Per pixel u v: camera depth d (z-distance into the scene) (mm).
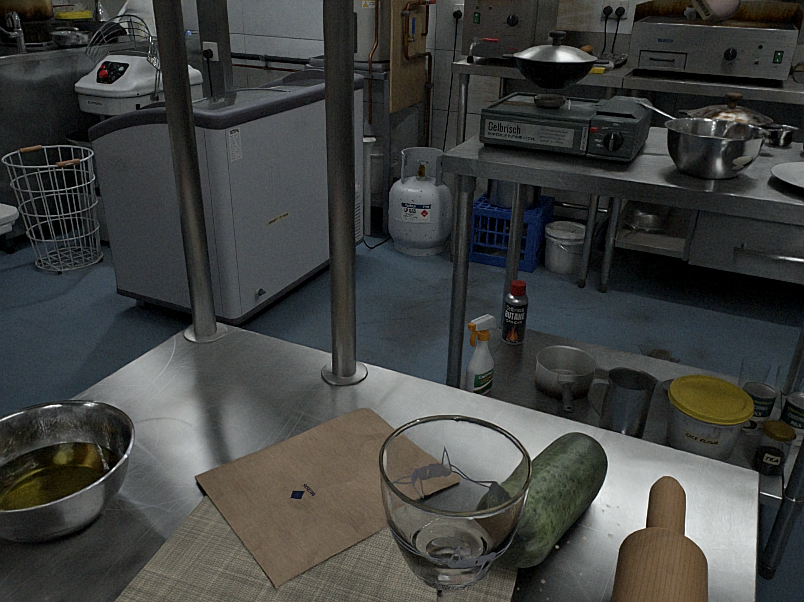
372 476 569
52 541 504
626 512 542
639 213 3028
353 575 478
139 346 2525
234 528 513
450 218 3334
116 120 2359
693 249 1400
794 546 1719
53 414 564
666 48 2543
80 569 481
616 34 3132
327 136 601
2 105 3067
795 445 1687
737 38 2437
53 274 3070
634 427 1671
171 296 2595
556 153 1554
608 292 3022
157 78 3274
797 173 1399
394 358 2486
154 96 3232
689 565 428
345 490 551
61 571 479
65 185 3195
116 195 2511
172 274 2546
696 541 517
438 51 3551
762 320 2813
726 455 1626
